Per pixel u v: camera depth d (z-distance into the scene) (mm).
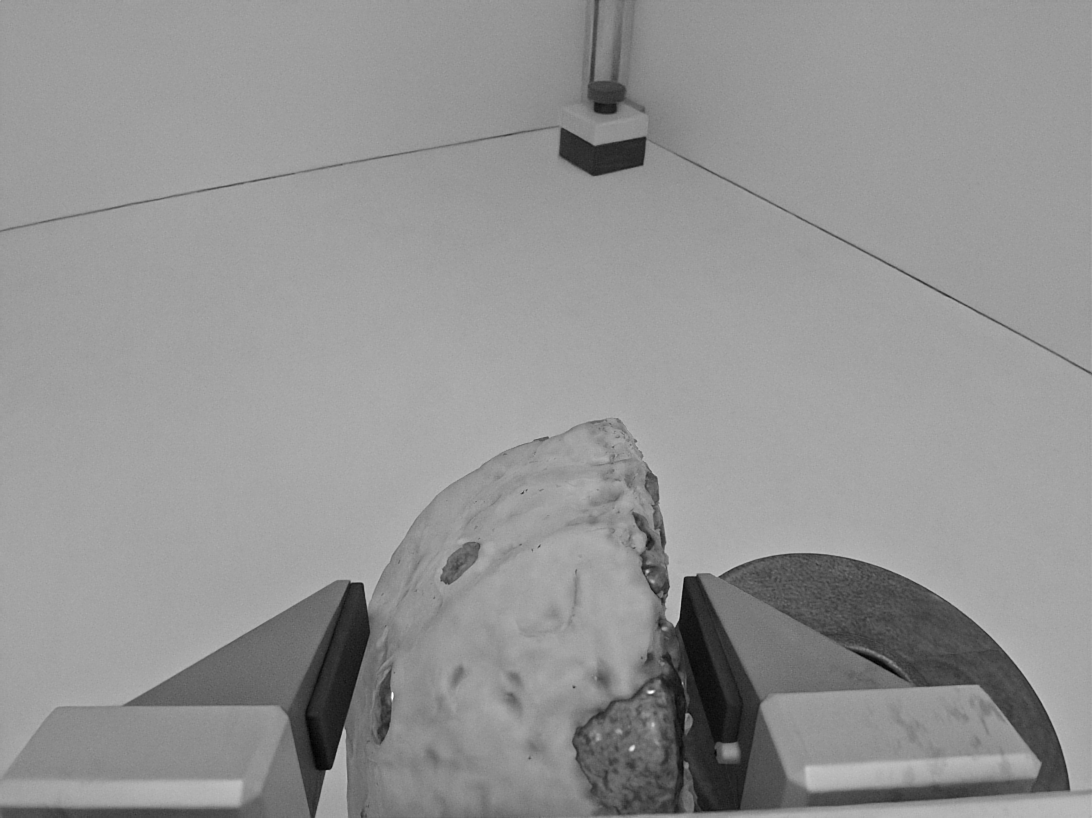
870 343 500
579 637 86
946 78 502
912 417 437
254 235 603
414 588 106
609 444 113
